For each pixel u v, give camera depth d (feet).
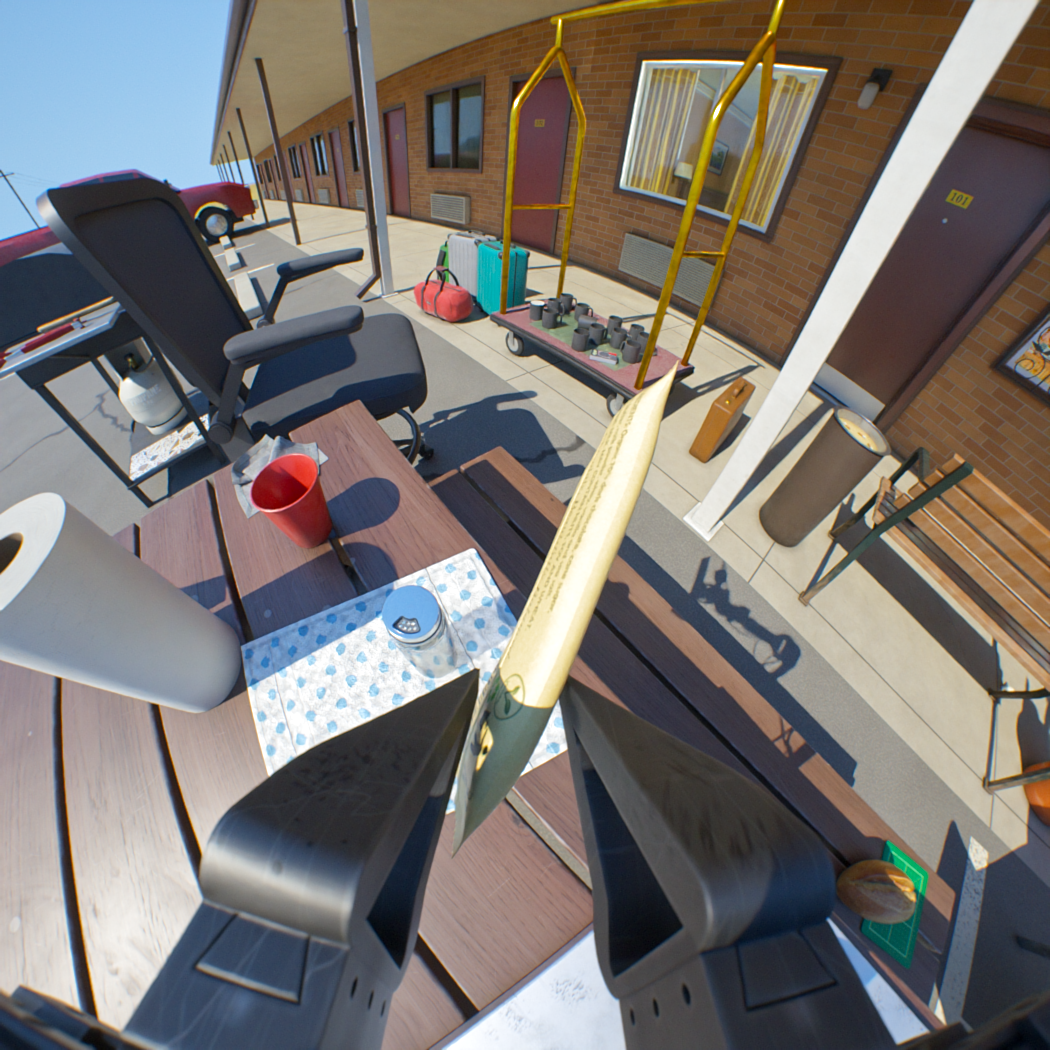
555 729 0.985
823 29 3.157
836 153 4.363
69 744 0.673
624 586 2.373
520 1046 0.419
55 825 0.528
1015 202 2.805
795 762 1.634
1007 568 1.872
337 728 0.916
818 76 3.733
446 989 0.518
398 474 1.560
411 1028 0.445
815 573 4.184
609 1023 0.453
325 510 1.266
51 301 1.881
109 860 0.525
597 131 7.818
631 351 5.218
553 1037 0.434
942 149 1.009
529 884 0.706
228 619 1.077
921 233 4.189
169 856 0.582
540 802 0.857
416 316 7.728
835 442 3.219
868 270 1.706
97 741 0.708
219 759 0.789
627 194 8.581
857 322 6.199
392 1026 0.443
